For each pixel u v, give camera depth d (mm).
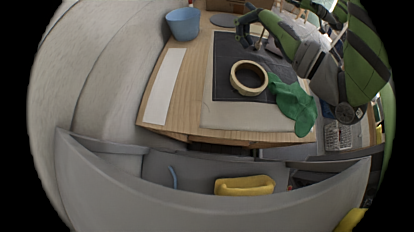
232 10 405
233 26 366
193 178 274
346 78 60
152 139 353
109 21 100
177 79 288
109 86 155
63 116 59
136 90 247
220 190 206
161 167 281
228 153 934
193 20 264
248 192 191
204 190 263
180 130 246
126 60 186
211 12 420
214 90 276
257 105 266
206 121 253
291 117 253
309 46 94
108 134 160
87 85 103
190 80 287
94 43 91
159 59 313
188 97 271
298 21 1938
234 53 319
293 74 302
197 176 276
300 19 2045
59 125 50
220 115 257
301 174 539
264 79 265
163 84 282
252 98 271
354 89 50
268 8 347
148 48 253
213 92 274
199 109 262
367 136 676
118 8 102
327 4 994
